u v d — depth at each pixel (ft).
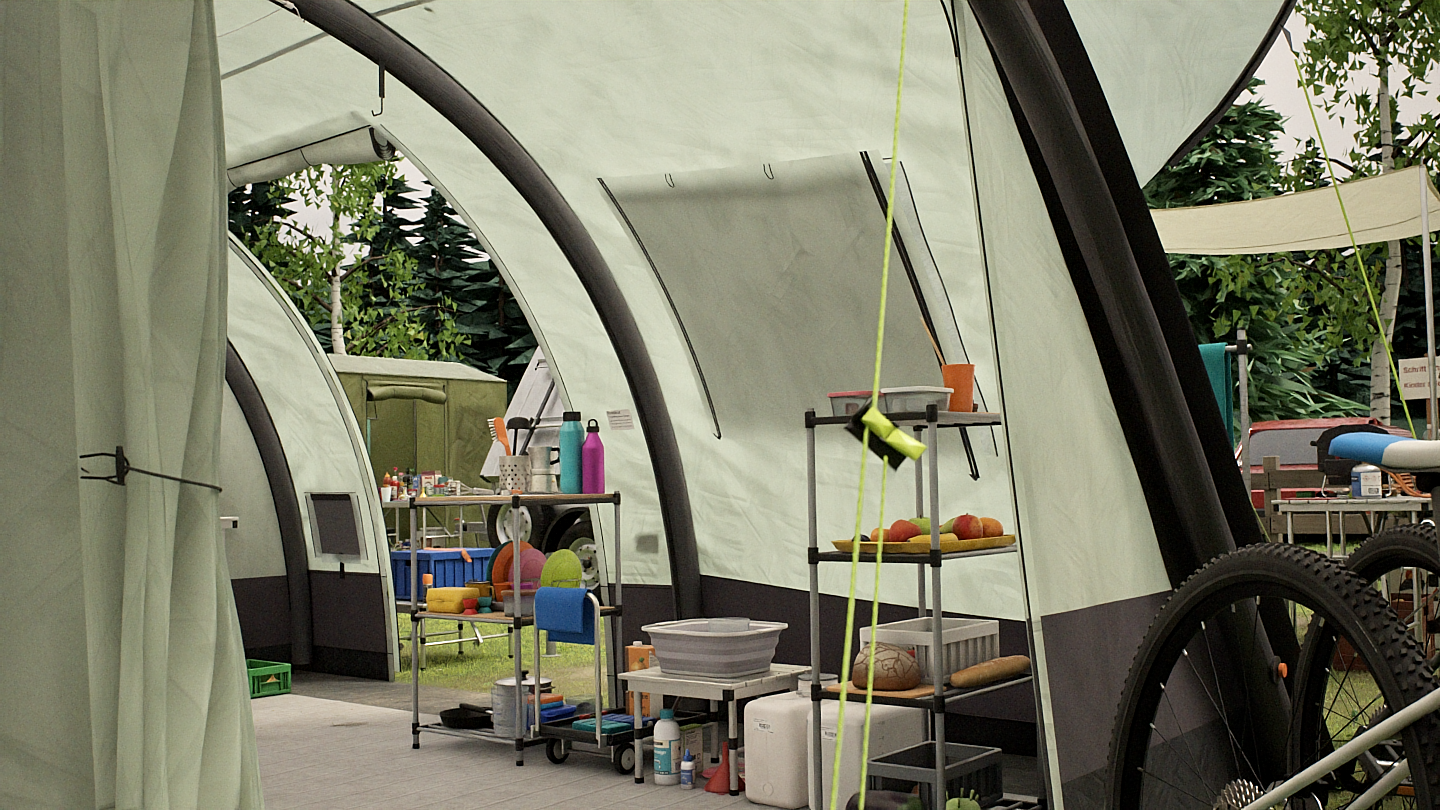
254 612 19.853
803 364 13.032
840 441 13.183
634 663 13.836
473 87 13.325
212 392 4.277
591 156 13.409
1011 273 9.226
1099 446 9.886
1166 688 10.199
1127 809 6.516
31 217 4.128
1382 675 4.802
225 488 19.608
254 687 17.930
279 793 12.281
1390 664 4.780
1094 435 9.841
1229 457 10.513
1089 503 9.647
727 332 13.671
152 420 4.097
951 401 10.083
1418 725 4.607
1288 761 8.293
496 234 15.304
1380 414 74.986
